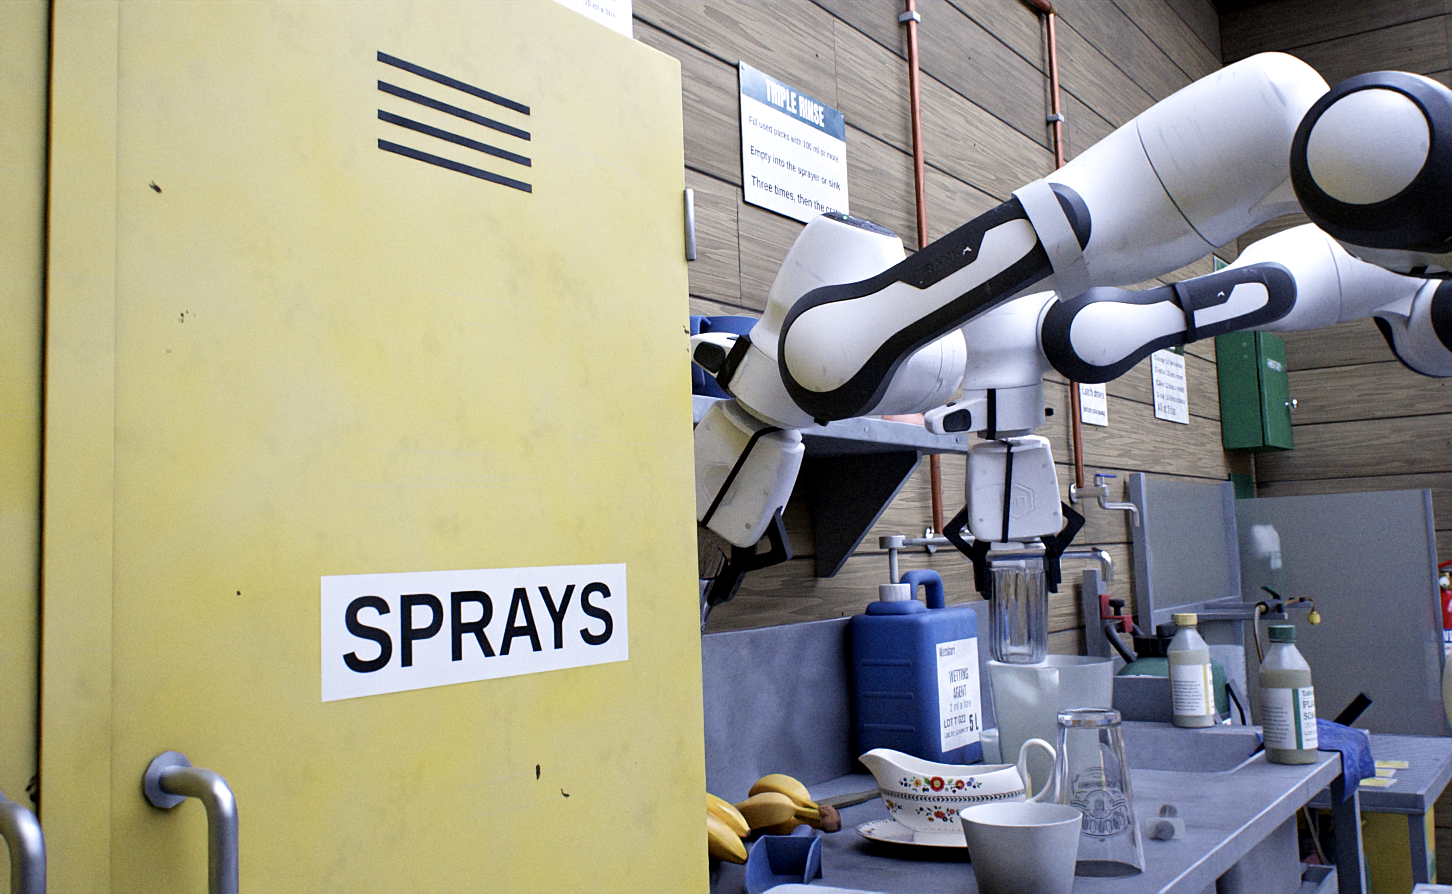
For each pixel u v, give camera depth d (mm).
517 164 806
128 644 573
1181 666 2275
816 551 1938
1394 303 1408
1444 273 905
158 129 606
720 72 1848
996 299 946
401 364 715
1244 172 891
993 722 2369
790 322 1014
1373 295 1394
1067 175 942
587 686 816
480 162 779
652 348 902
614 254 876
